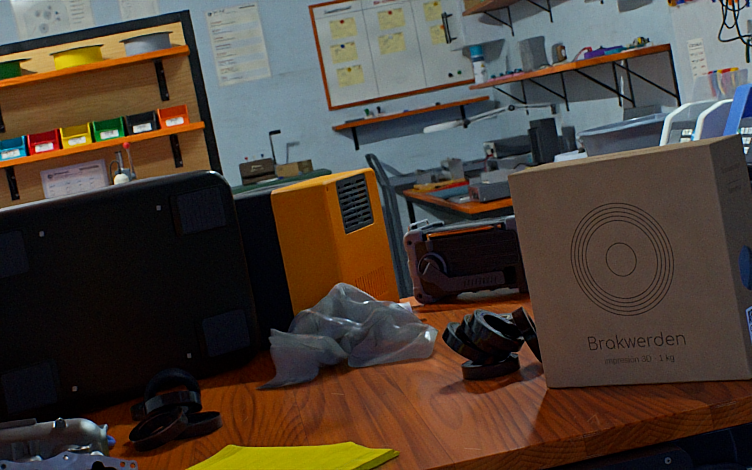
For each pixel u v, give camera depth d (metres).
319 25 8.009
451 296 2.121
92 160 5.153
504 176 5.542
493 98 8.156
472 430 1.256
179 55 5.086
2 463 1.219
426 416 1.348
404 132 8.113
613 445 1.171
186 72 5.173
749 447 1.191
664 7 4.873
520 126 7.582
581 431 1.177
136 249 1.760
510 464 1.162
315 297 1.900
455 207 5.764
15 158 4.954
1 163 4.942
